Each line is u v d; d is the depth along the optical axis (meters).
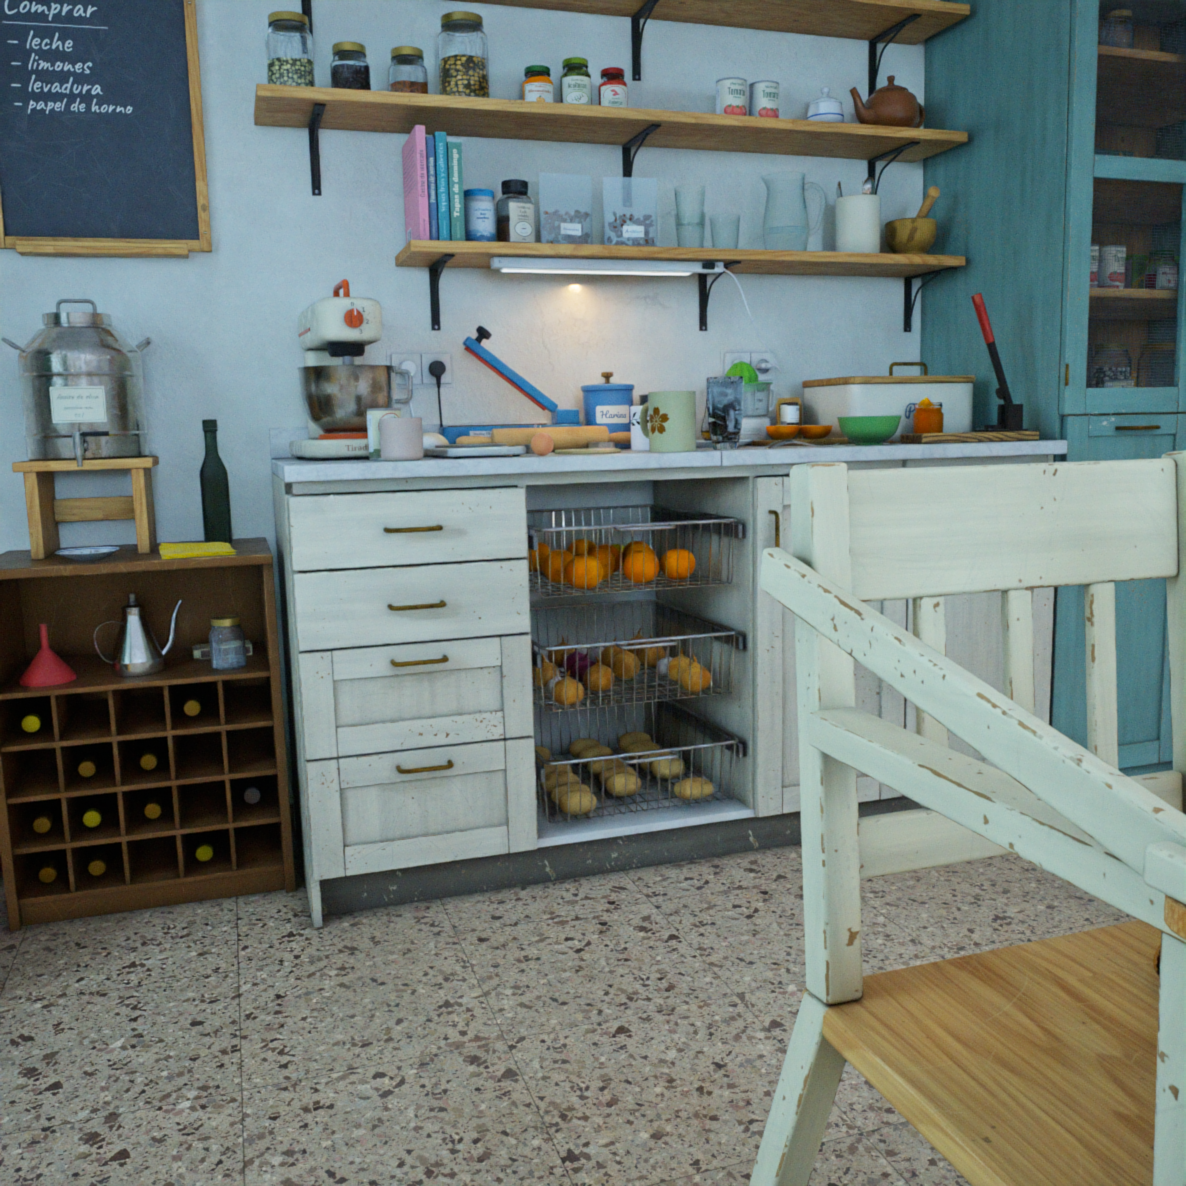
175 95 2.406
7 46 2.295
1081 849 0.467
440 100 2.362
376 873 2.255
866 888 2.304
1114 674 0.781
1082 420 2.584
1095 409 2.592
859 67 2.908
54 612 2.473
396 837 2.194
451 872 2.305
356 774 2.144
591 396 2.650
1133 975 0.734
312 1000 1.901
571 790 2.432
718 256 2.604
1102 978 0.731
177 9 2.384
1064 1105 0.597
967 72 2.796
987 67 2.723
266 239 2.515
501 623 2.192
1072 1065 0.634
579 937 2.115
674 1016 1.823
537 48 2.644
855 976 0.706
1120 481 0.774
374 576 2.102
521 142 2.663
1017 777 0.480
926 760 0.583
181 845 2.287
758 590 2.358
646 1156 1.473
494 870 2.334
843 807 0.699
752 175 2.857
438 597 2.146
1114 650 0.780
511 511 2.168
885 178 2.975
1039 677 2.620
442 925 2.180
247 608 2.602
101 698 2.528
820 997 0.708
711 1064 1.683
